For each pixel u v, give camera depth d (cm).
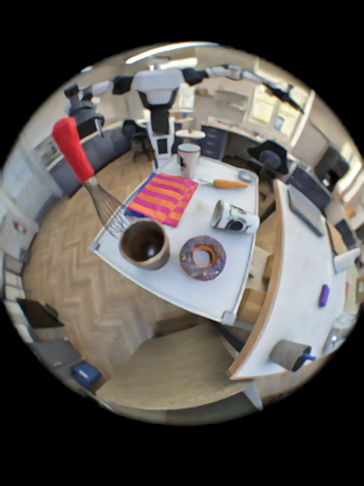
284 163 70.8
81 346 50.5
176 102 148.2
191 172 35.6
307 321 14.5
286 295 20.3
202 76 19.3
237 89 68.0
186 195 33.2
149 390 10.6
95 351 53.3
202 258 25.4
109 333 70.0
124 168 187.2
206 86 82.8
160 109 40.5
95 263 103.5
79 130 10.8
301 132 69.3
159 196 31.6
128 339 70.4
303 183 111.4
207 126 128.9
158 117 45.0
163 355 37.3
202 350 35.4
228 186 35.1
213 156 175.4
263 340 15.3
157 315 85.5
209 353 31.3
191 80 22.4
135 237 20.2
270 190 171.9
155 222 17.6
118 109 143.2
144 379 17.0
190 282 22.9
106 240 26.5
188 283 22.8
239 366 12.4
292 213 33.9
